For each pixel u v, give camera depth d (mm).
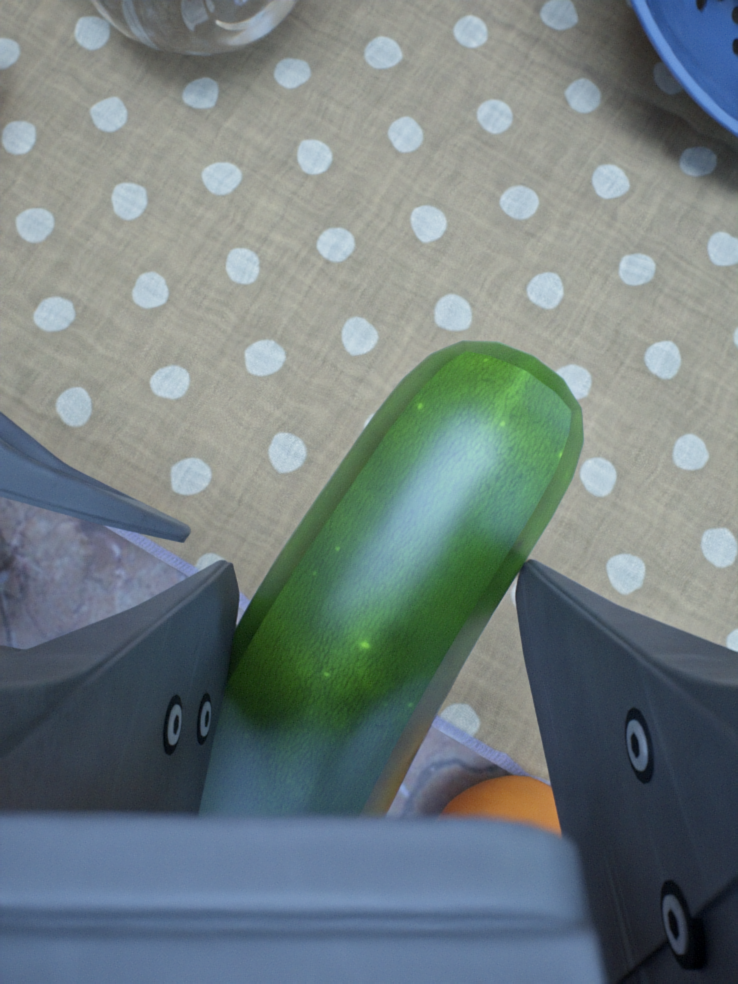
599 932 105
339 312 284
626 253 288
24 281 284
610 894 99
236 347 282
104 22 296
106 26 296
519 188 291
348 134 292
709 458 280
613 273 287
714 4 287
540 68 296
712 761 69
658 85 296
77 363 280
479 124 293
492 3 299
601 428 280
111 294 284
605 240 289
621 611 106
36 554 273
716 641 272
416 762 267
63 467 153
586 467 279
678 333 285
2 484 119
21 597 271
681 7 274
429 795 266
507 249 288
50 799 71
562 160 292
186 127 292
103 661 85
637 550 276
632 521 277
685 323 286
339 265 286
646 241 289
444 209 289
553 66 297
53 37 295
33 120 291
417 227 288
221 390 280
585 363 283
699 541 276
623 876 94
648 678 84
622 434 280
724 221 290
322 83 294
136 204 287
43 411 278
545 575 131
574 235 289
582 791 110
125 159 290
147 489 275
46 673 77
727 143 294
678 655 86
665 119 295
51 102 292
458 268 287
